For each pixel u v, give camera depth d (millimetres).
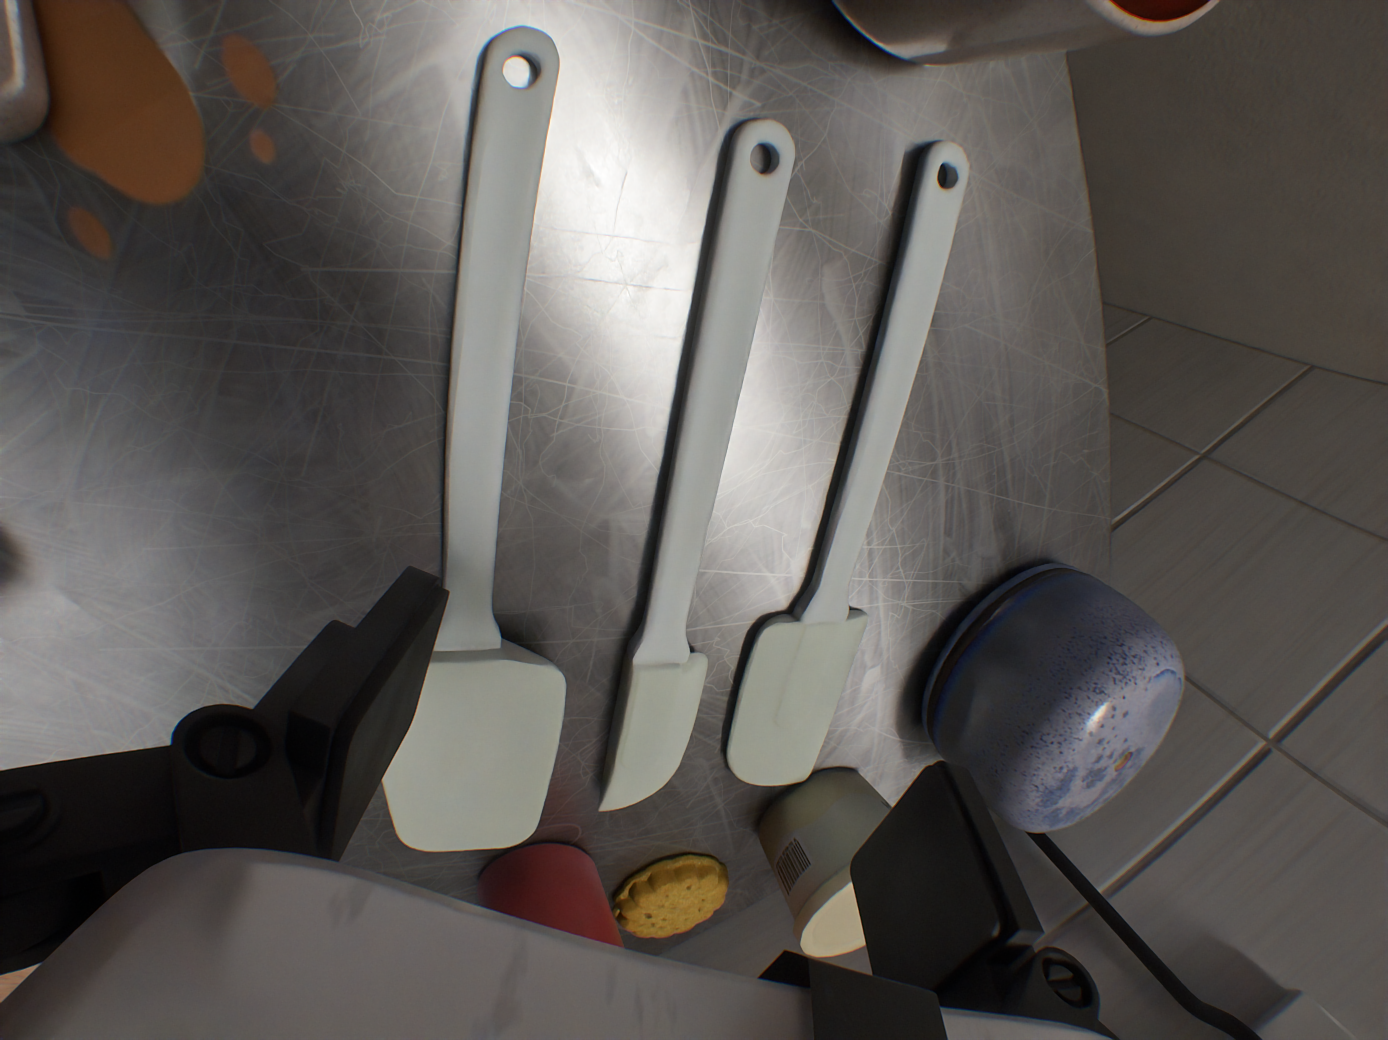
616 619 225
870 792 295
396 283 155
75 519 147
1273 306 512
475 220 147
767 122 160
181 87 115
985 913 85
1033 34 117
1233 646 356
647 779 251
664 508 205
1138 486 491
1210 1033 225
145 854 51
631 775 245
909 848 109
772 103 163
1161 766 327
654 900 291
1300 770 285
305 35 119
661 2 141
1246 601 373
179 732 57
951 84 175
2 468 134
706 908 309
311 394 159
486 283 156
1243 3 404
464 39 132
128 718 177
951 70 173
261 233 136
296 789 59
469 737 210
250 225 135
